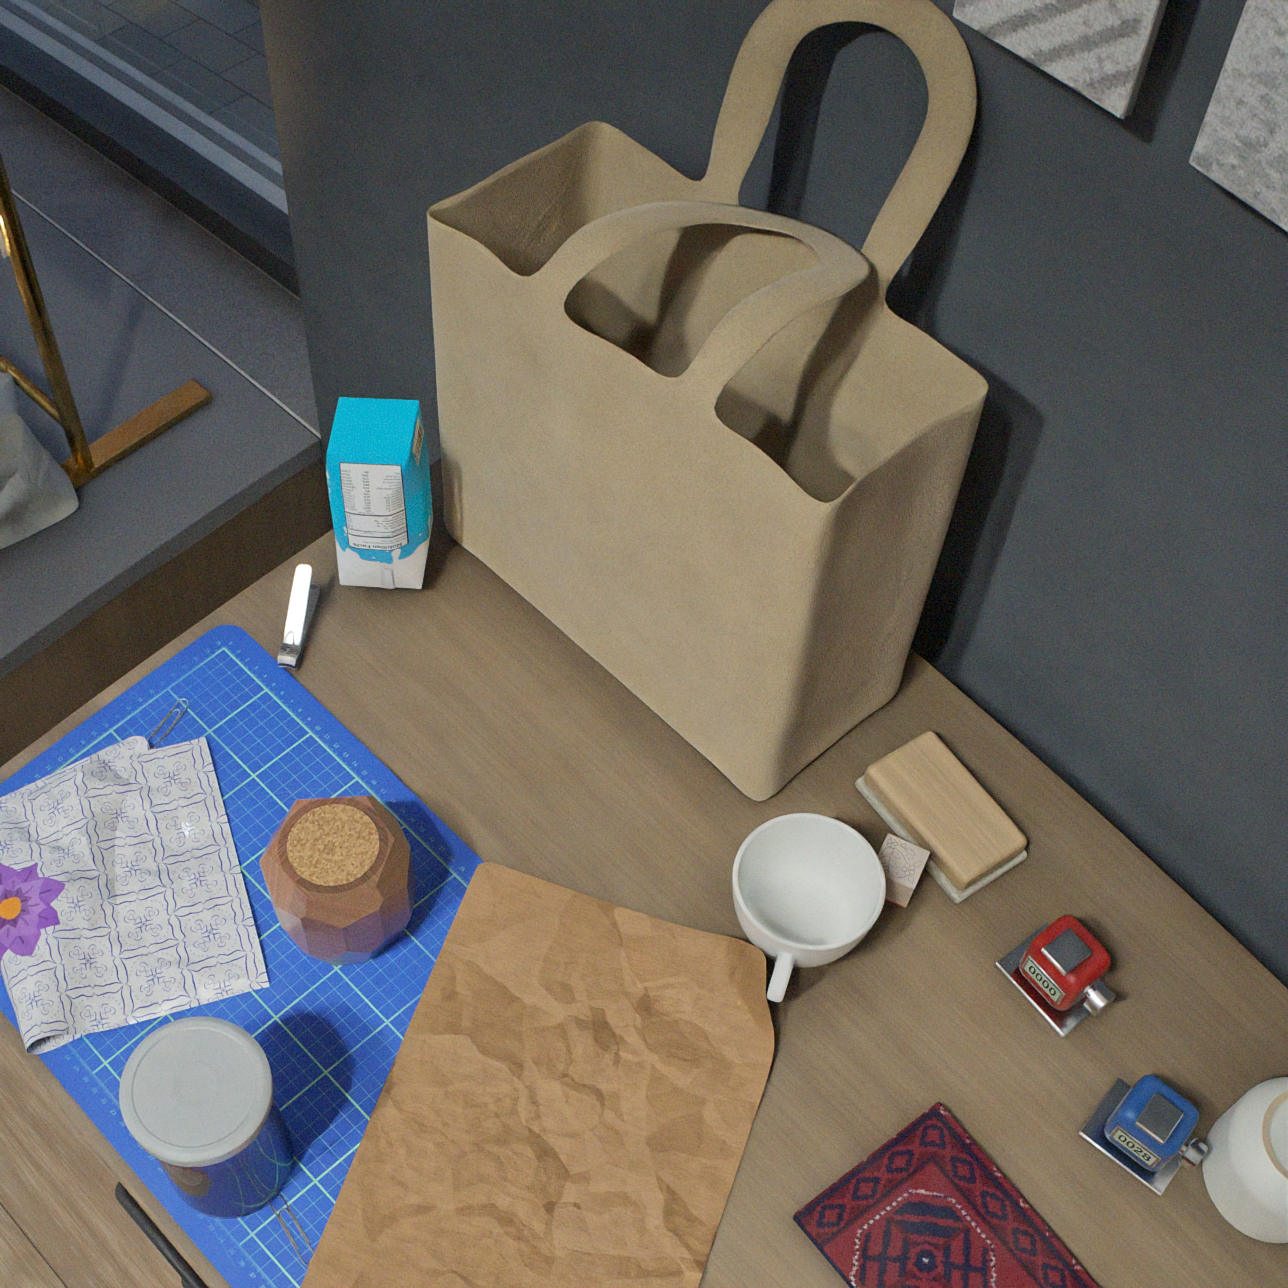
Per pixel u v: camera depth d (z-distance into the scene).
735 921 1.065
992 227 0.859
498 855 1.080
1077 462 0.946
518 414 0.970
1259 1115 0.956
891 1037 1.038
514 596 1.153
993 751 1.112
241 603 1.151
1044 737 1.164
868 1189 0.994
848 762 1.107
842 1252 0.981
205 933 1.053
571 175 0.955
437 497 1.186
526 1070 1.025
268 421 1.787
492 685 1.127
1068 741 1.145
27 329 1.850
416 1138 1.010
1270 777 0.999
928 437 0.846
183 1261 1.123
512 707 1.120
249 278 1.872
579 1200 0.999
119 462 1.768
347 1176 1.001
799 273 0.832
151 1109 0.888
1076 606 1.040
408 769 1.103
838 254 0.862
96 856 1.060
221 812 1.087
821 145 0.911
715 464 0.863
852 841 1.020
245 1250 0.986
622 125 1.032
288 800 1.092
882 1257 0.980
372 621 1.145
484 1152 1.007
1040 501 0.997
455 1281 0.981
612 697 1.124
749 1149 1.012
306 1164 1.005
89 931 1.044
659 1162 1.008
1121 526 0.955
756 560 0.890
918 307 0.955
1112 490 0.939
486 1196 0.997
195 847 1.077
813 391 0.954
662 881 1.075
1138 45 0.647
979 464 1.017
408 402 1.028
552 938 1.056
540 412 0.951
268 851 0.978
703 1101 1.021
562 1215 0.996
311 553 1.167
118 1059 1.028
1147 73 0.699
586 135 0.933
